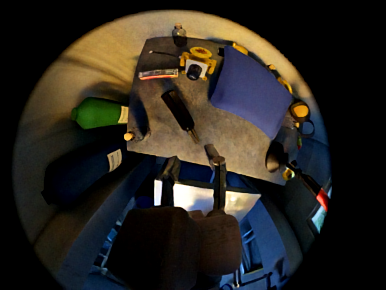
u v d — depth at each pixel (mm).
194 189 372
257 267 240
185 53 93
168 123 235
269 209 410
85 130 342
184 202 415
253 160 236
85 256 161
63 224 162
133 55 169
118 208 508
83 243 183
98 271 1033
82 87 181
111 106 330
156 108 219
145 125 246
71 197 193
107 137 555
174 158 116
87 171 271
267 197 549
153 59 134
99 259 1338
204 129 228
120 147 490
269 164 207
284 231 189
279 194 458
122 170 646
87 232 226
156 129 248
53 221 130
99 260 1319
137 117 236
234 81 109
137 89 192
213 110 198
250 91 109
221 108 179
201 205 411
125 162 768
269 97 88
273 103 92
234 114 189
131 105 219
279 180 237
